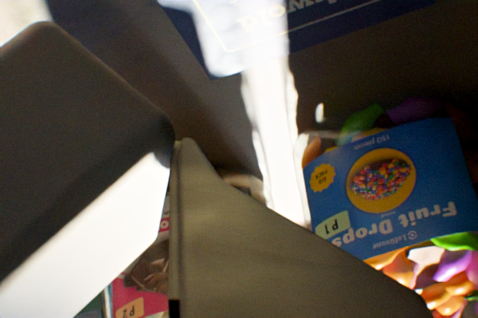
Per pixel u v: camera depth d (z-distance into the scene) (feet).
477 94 1.819
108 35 1.608
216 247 0.321
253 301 0.272
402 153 1.687
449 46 1.708
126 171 0.455
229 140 1.856
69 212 0.438
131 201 0.481
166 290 1.701
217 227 0.343
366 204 1.662
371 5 1.533
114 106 0.464
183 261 0.307
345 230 1.655
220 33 1.550
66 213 0.437
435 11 1.637
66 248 0.449
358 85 1.767
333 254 0.311
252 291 0.280
